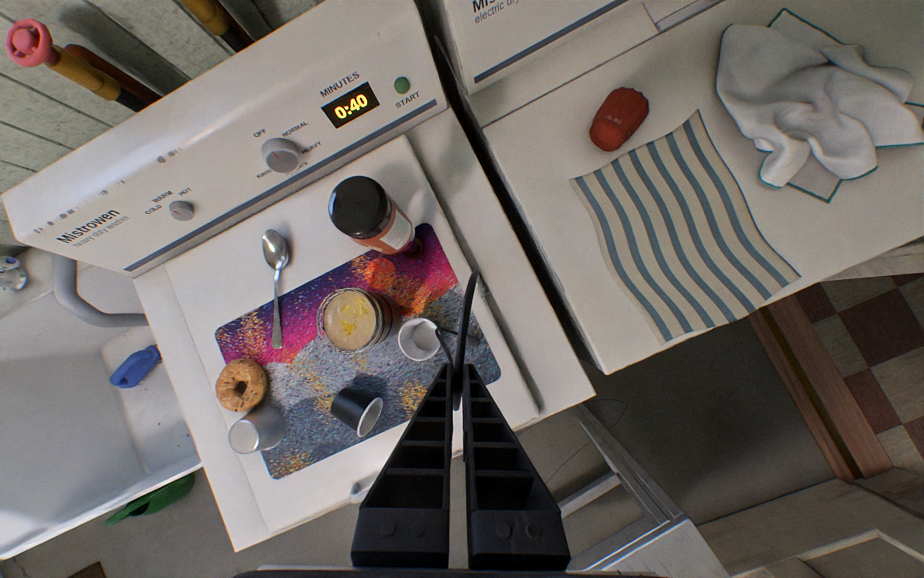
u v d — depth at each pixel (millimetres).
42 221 495
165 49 512
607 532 1375
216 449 607
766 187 516
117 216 524
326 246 573
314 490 557
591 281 541
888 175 496
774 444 1316
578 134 554
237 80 466
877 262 808
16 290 744
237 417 579
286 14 541
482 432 147
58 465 868
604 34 556
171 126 475
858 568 980
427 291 548
